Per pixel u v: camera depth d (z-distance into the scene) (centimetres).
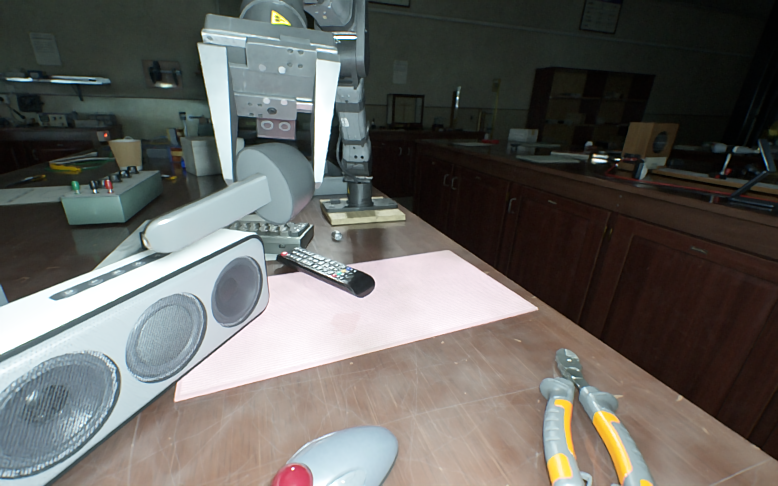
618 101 623.6
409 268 58.1
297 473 22.0
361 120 69.8
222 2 391.2
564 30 540.6
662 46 611.7
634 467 23.8
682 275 119.6
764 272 99.8
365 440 25.4
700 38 634.6
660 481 25.7
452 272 57.1
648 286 130.7
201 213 22.7
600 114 620.9
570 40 550.2
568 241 163.2
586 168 172.0
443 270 57.7
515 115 566.6
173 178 119.7
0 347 20.9
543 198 175.4
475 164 229.8
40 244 63.9
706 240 113.1
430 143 282.3
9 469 21.7
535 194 180.3
